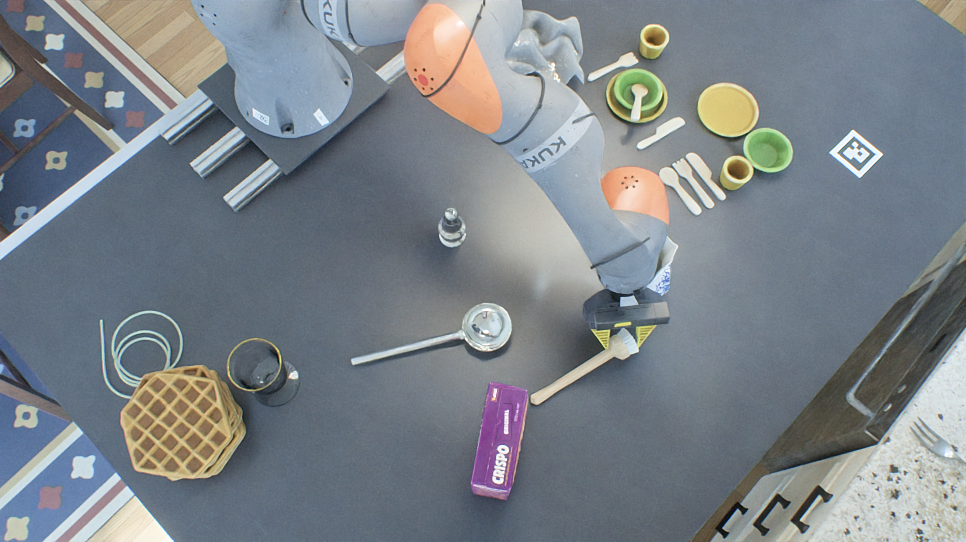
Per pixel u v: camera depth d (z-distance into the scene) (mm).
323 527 1401
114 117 2634
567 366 1501
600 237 1212
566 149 1175
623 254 1213
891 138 1669
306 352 1503
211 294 1538
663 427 1466
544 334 1520
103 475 2258
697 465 1444
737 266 1571
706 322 1532
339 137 1653
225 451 1391
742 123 1670
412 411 1469
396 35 1215
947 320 1649
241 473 1429
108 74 2688
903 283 1563
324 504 1413
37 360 1491
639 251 1218
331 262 1563
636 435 1460
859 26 1760
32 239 1570
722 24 1757
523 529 1404
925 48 1744
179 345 1504
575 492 1426
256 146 1643
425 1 1168
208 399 1367
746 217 1605
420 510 1412
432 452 1446
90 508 2228
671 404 1480
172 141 1631
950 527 1362
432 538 1397
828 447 1767
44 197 2537
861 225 1603
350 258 1566
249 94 1543
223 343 1507
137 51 2725
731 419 1472
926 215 1612
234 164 1629
